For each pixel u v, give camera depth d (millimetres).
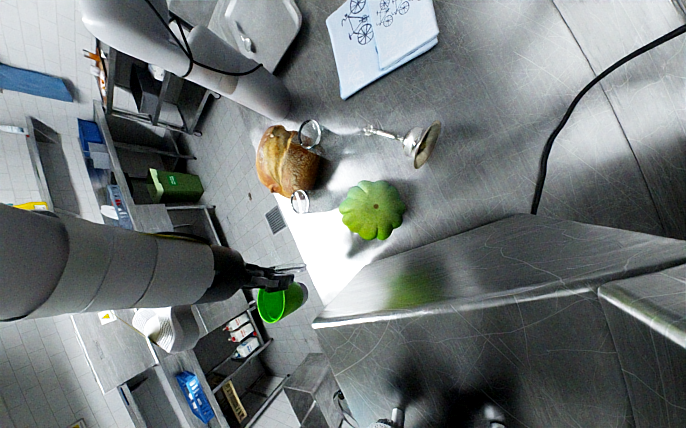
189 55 247
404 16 272
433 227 328
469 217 296
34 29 1150
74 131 1920
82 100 1708
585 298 89
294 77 415
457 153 287
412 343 148
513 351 112
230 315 2074
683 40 113
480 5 235
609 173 205
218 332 2449
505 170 260
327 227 453
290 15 386
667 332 52
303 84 407
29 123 1551
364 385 187
